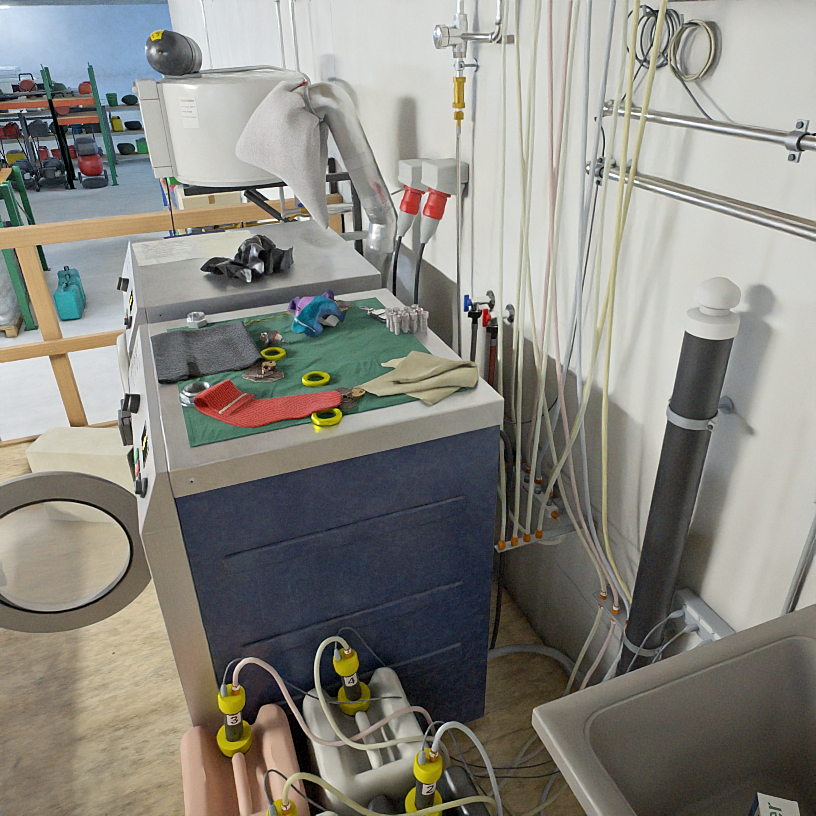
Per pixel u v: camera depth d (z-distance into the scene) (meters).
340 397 1.357
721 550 1.289
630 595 1.500
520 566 2.160
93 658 2.099
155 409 1.361
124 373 2.133
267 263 2.070
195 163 2.662
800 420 1.065
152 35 2.498
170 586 1.291
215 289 1.963
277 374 1.475
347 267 2.110
